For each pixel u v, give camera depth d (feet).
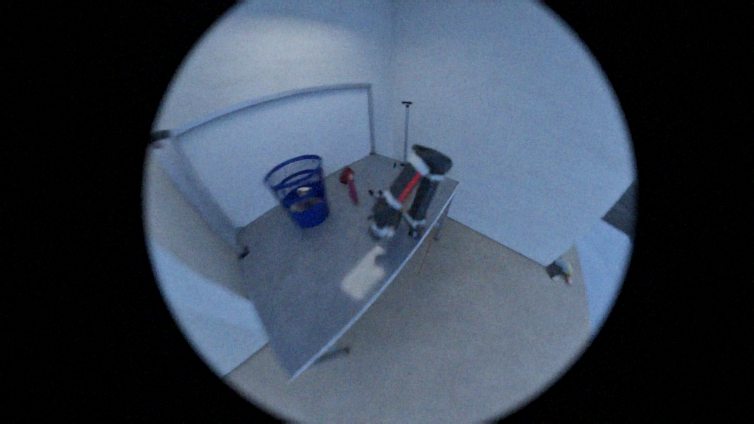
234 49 0.994
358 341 2.417
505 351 1.831
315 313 1.258
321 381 1.577
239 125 1.559
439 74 3.099
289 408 0.943
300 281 1.545
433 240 4.738
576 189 2.025
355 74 3.061
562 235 2.628
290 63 1.851
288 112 2.178
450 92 3.227
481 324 2.509
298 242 2.028
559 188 2.370
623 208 3.171
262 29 1.107
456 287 3.417
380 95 4.042
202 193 1.316
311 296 1.413
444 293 3.323
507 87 2.252
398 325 2.747
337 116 3.106
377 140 4.882
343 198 2.886
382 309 3.072
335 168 3.743
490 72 2.301
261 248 1.856
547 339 1.658
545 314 2.175
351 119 3.464
